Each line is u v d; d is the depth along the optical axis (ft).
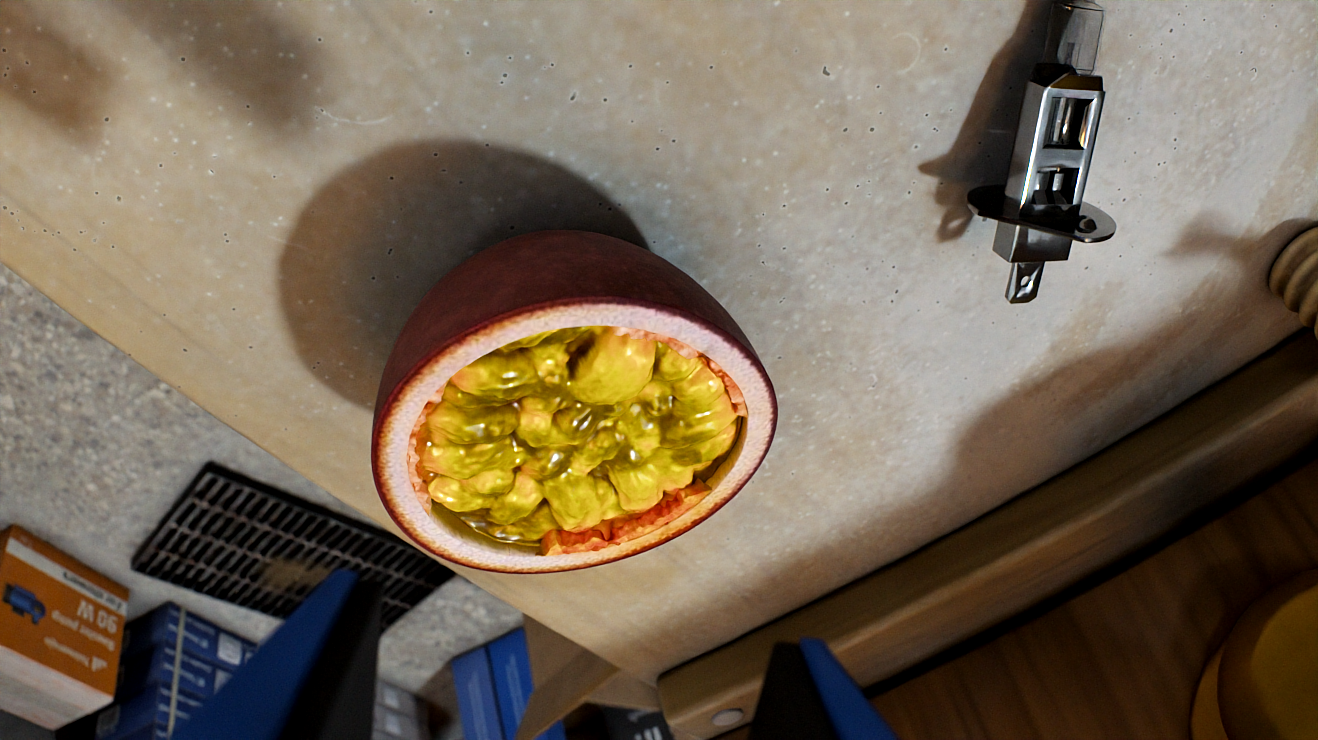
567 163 0.417
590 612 0.697
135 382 3.525
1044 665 0.720
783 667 0.195
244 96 0.357
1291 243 0.570
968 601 0.720
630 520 0.447
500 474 0.400
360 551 4.525
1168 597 0.694
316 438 0.504
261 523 4.235
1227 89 0.465
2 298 3.088
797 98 0.418
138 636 4.572
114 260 0.394
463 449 0.384
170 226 0.390
